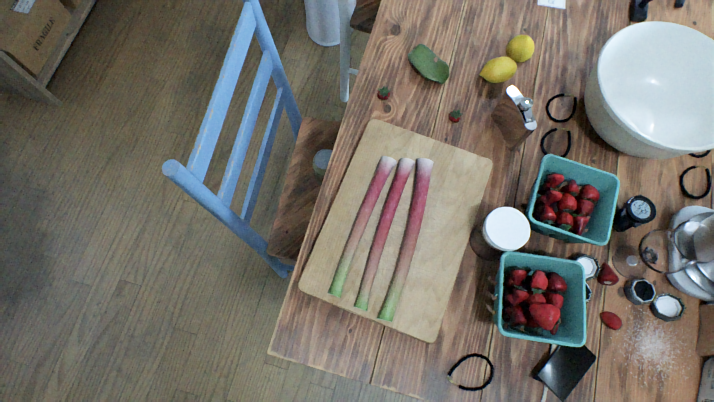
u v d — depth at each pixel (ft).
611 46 2.550
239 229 2.923
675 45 2.607
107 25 6.006
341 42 4.555
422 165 2.541
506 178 2.665
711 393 2.199
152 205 5.188
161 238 5.062
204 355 4.661
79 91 5.671
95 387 4.550
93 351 4.662
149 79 5.738
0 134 5.465
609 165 2.699
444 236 2.471
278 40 5.951
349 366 2.316
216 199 2.483
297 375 4.607
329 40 5.822
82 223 5.110
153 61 5.827
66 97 5.641
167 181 5.286
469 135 2.755
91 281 4.897
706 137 2.476
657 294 2.450
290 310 2.405
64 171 5.315
